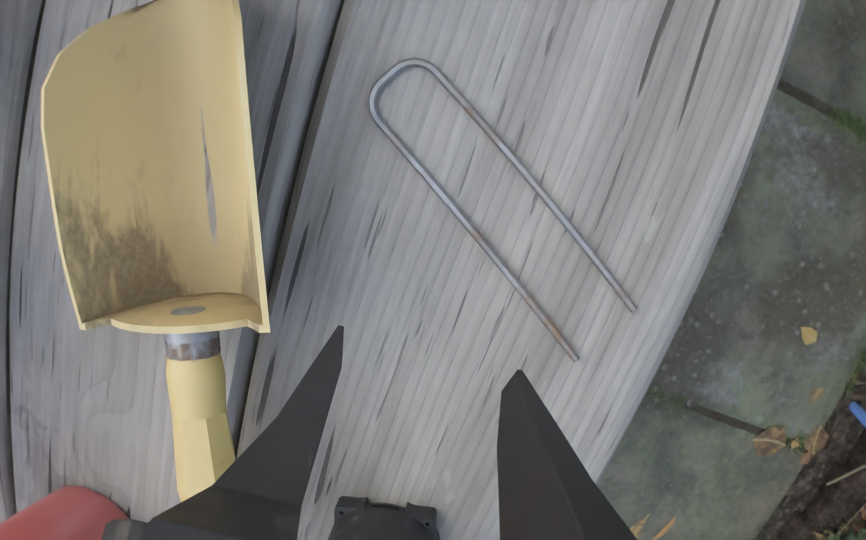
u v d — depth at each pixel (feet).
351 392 1.019
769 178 3.166
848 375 3.426
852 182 3.055
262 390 1.050
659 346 0.911
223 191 0.937
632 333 0.908
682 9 0.736
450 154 0.862
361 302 0.962
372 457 1.058
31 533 1.003
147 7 0.818
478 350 0.960
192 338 0.859
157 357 1.068
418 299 0.947
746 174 3.188
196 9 0.838
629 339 0.912
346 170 0.898
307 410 0.422
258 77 0.870
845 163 3.030
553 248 0.883
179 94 0.889
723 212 0.821
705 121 0.779
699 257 0.851
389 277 0.941
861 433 3.567
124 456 1.166
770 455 3.729
